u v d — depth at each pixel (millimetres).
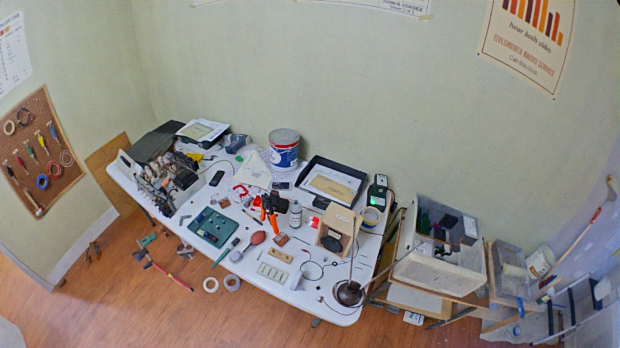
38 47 476
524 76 464
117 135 1485
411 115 842
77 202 1216
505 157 695
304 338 1118
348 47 785
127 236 1534
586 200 433
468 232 807
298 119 1135
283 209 931
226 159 1241
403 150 962
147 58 1355
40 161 794
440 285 735
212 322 1142
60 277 1012
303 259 794
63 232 1085
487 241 987
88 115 1144
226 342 1054
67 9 541
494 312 912
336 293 693
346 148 1111
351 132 1039
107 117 1328
